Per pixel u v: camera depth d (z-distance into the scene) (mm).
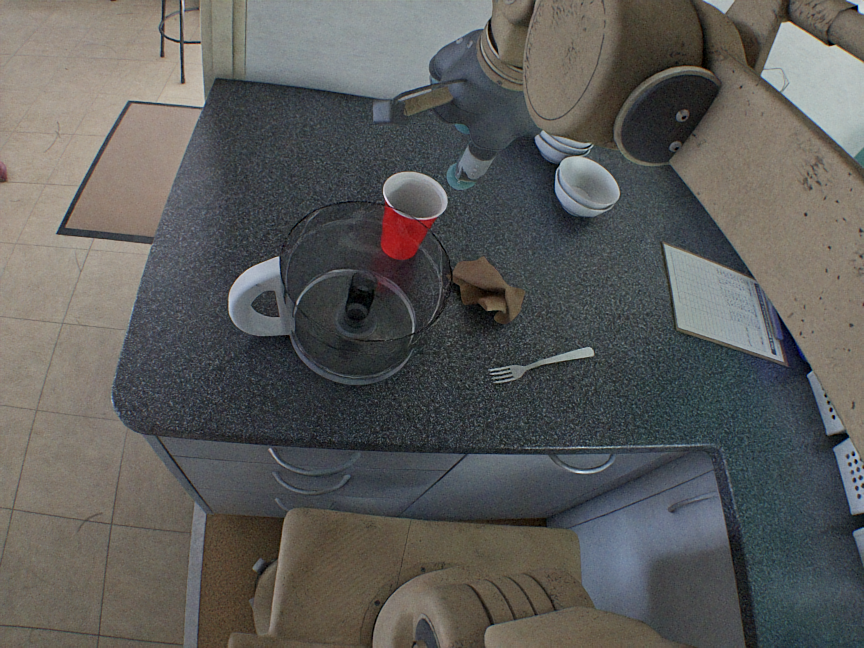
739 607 683
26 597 1012
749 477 758
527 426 707
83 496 1191
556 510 1296
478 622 307
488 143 392
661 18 171
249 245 746
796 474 788
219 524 1265
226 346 654
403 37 899
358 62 941
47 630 990
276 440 614
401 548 535
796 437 834
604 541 1103
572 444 710
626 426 749
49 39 2093
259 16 835
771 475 772
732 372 871
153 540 1193
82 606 1048
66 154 1750
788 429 838
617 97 185
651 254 977
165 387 603
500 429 694
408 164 926
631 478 1027
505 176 979
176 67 2170
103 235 1610
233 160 826
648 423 762
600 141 217
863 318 125
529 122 382
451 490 990
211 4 800
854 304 128
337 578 502
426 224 726
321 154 884
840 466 822
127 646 1033
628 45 171
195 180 784
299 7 828
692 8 177
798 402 883
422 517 1255
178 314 659
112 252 1592
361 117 966
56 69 1989
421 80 985
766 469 776
